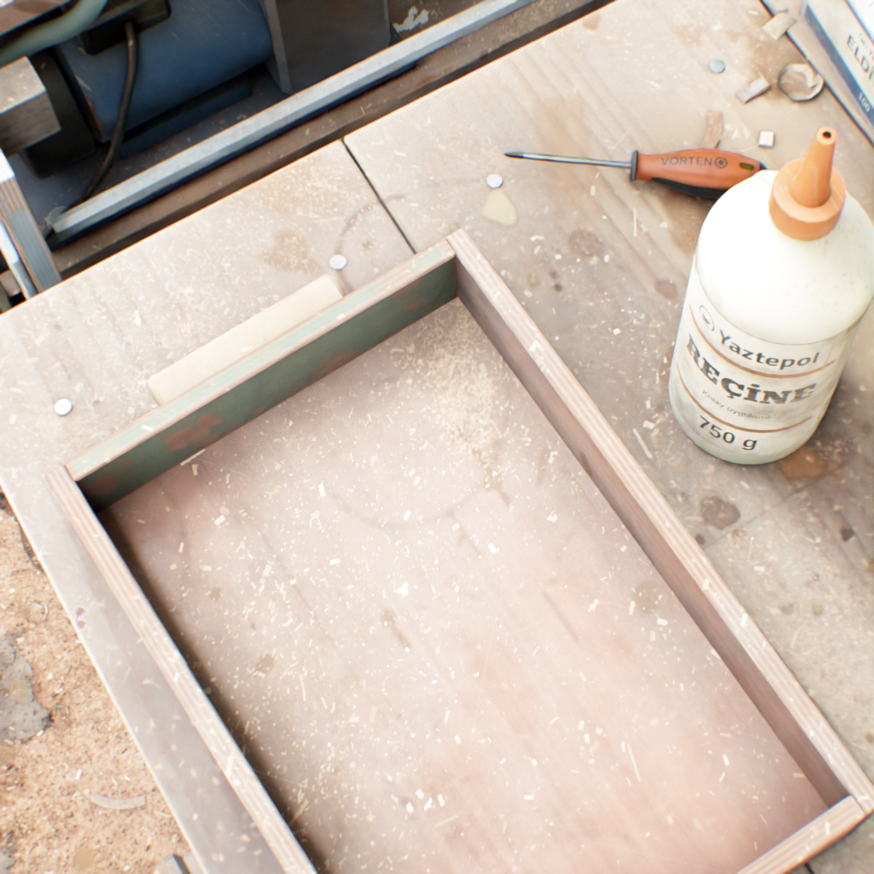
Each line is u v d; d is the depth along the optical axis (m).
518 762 0.914
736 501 0.970
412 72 1.526
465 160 1.049
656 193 1.038
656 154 1.025
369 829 0.904
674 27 1.078
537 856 0.896
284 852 0.850
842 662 0.937
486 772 0.912
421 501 0.965
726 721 0.918
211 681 0.933
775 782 0.906
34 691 1.816
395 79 1.523
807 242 0.801
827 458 0.977
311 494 0.968
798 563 0.957
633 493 0.910
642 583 0.945
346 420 0.983
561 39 1.077
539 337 0.941
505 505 0.963
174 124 1.475
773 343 0.832
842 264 0.812
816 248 0.804
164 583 0.952
